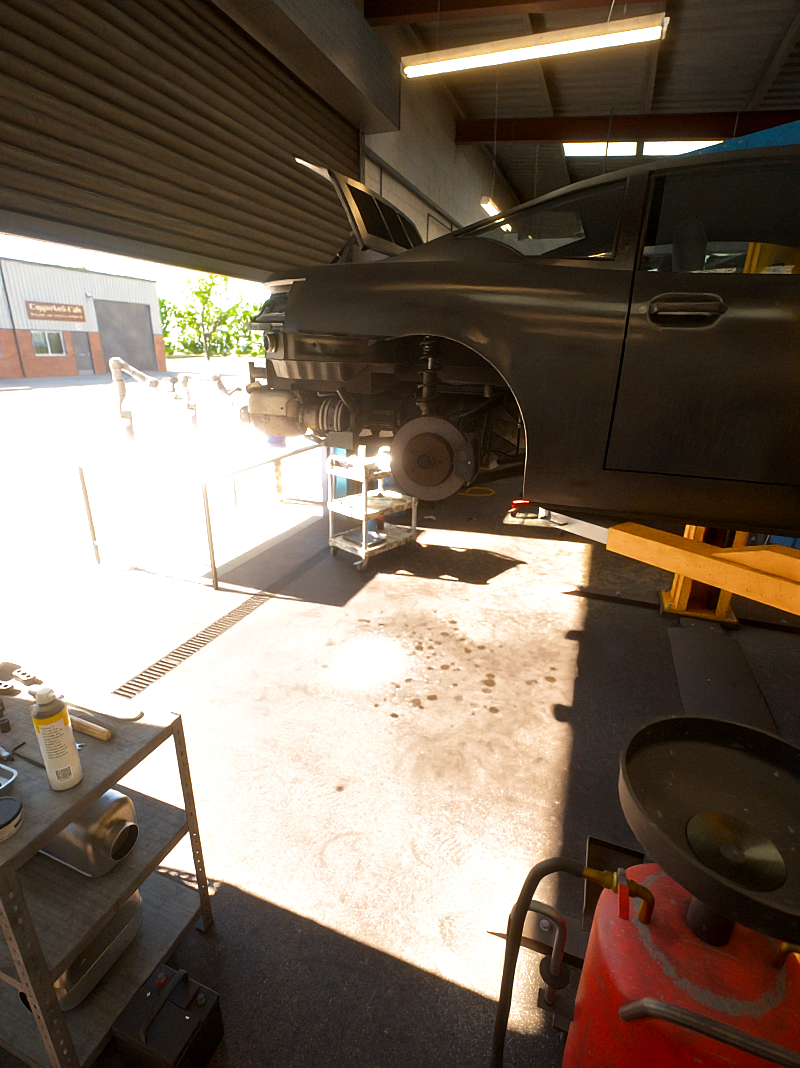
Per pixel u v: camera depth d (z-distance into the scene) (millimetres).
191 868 1917
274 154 3619
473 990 1573
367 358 2084
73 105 2322
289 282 1959
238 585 4155
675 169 1597
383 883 1880
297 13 3075
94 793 1205
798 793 969
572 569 4612
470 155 7976
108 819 1342
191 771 2349
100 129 2433
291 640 3404
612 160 8539
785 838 923
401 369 2186
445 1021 1499
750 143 4802
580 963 1625
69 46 2249
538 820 2146
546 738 2600
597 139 6620
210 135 3072
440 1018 1506
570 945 1652
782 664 3271
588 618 3775
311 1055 1421
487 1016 1513
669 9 4695
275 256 3782
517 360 1659
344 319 1825
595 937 1042
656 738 1056
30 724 1397
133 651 3242
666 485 1661
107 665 3097
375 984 1582
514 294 1631
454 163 7355
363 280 1801
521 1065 1411
